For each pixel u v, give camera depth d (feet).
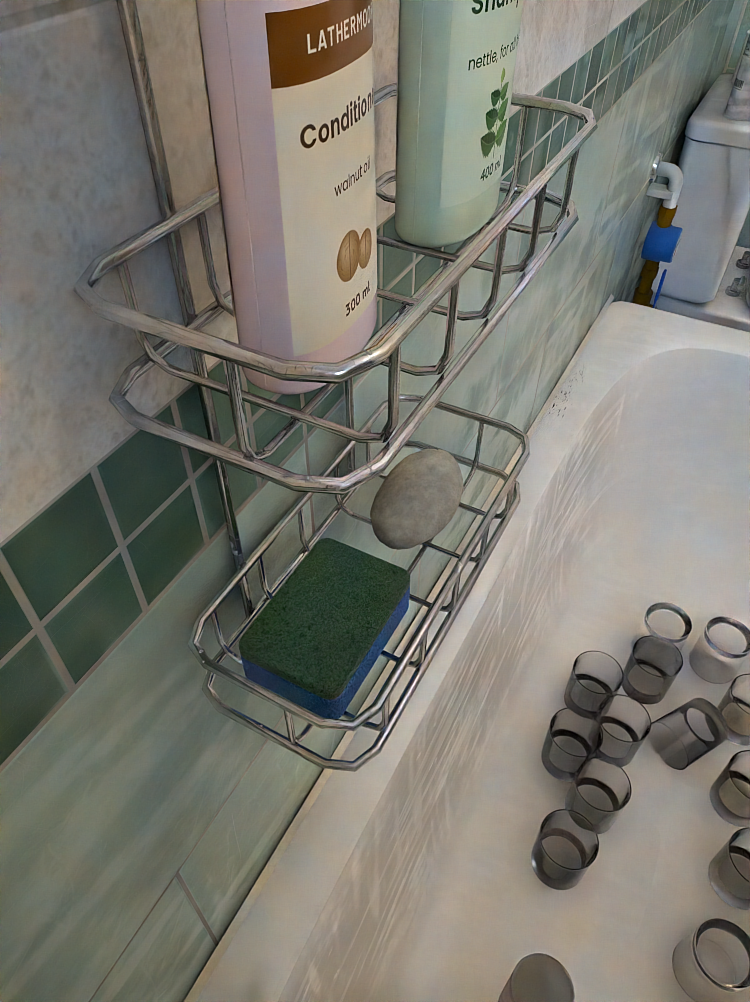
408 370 0.934
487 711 3.770
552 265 2.962
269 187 0.705
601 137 2.958
